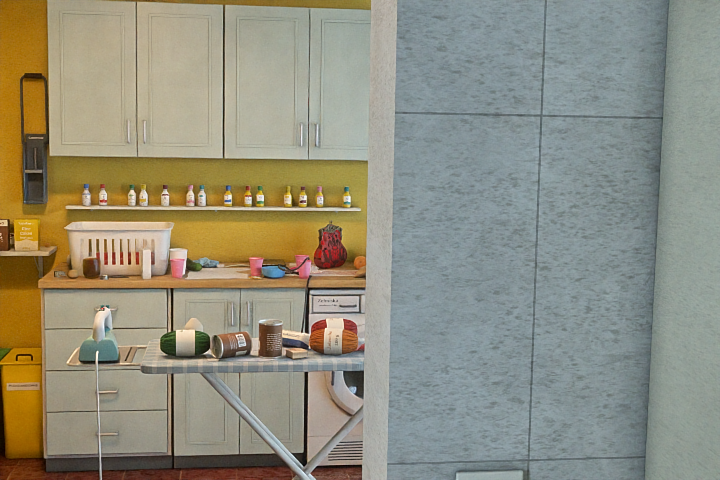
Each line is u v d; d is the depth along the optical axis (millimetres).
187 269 4726
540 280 1120
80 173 4874
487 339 1119
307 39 4634
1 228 4670
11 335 4916
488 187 1100
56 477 4416
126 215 4926
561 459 1147
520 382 1130
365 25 4663
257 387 4501
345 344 3035
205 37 4571
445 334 1112
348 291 4513
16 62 4776
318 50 4646
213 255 5006
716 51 993
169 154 4607
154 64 4554
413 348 1109
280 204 5023
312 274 4622
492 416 1130
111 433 4407
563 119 1102
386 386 1126
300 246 5060
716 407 991
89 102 4534
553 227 1115
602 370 1142
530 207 1109
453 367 1117
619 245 1128
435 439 1124
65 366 4375
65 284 4315
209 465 4582
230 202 4921
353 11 4648
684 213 1062
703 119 1020
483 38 1080
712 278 1000
